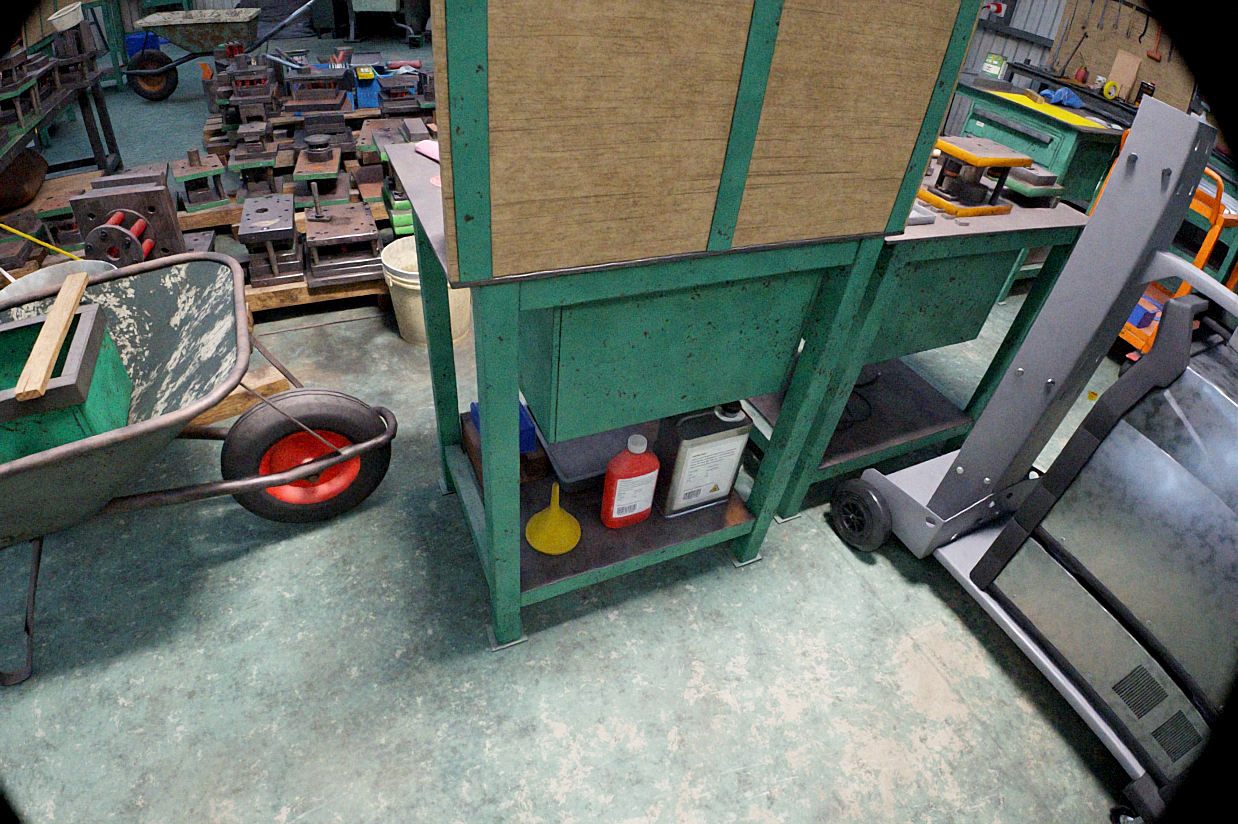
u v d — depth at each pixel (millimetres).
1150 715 962
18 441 906
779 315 1044
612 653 1281
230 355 1019
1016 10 4385
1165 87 3401
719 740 1154
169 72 4462
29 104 2234
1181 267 907
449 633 1286
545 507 1350
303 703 1139
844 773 1113
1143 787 954
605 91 625
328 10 6801
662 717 1183
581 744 1131
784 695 1233
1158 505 922
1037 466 1853
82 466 854
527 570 1219
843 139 786
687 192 745
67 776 958
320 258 2070
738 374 1101
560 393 953
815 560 1510
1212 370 866
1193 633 878
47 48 3675
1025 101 2455
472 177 626
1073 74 4030
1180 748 895
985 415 1247
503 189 650
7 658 1106
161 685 1127
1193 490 861
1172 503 899
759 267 885
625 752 1125
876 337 1342
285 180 3220
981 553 1388
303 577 1358
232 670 1172
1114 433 978
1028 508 1159
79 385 913
